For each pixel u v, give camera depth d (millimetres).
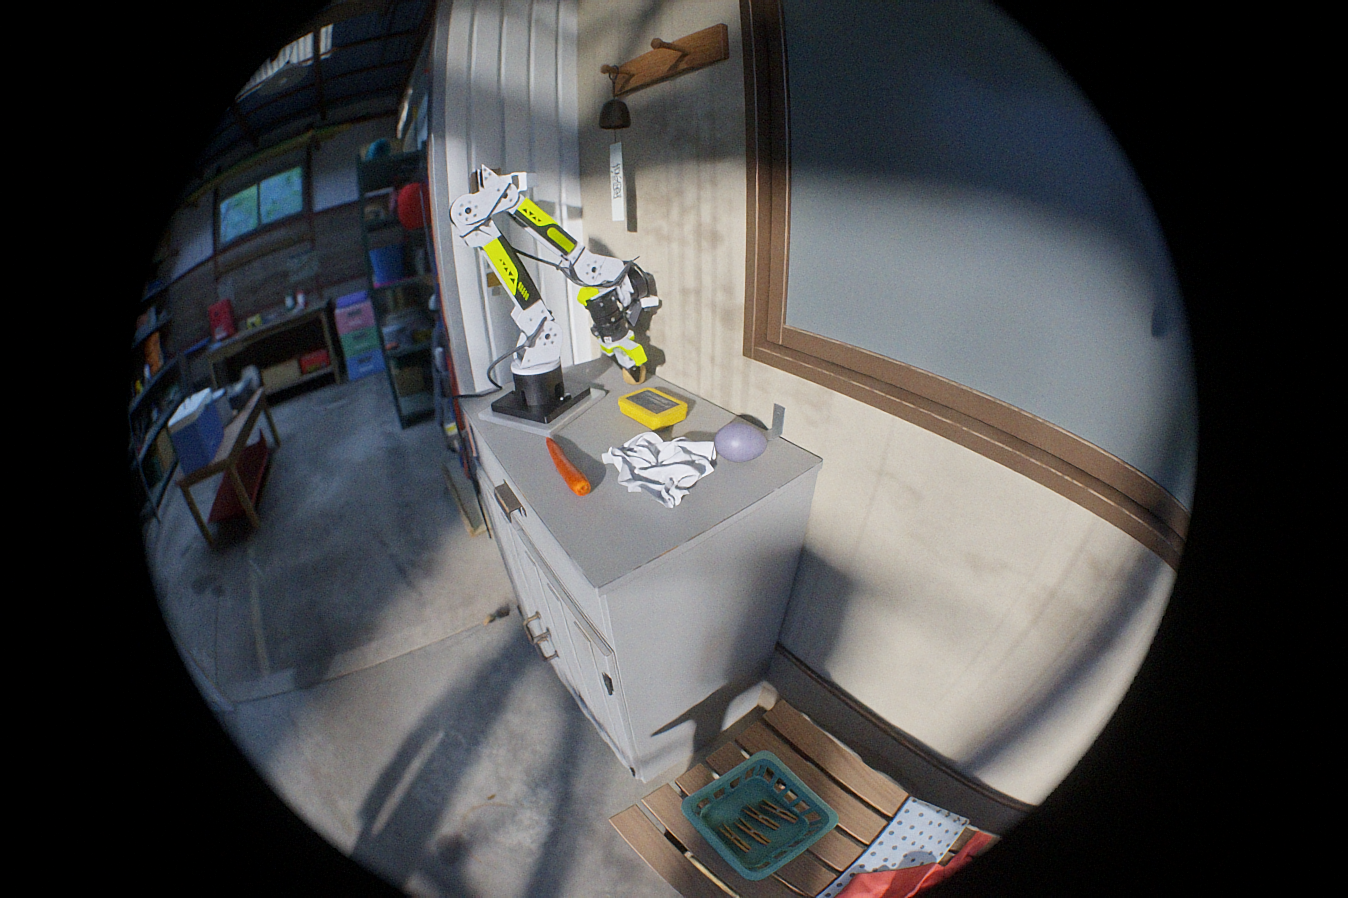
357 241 3406
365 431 2549
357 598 1324
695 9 516
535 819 722
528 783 818
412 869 454
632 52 678
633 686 583
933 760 551
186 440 1156
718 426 750
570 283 1099
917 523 542
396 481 2040
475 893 452
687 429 744
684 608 574
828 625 748
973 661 484
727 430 625
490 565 1555
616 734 715
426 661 1135
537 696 1075
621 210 787
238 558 1353
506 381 1090
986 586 458
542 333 739
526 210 636
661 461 635
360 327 3342
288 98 1795
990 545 447
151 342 1547
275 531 1586
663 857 418
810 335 646
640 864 623
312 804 493
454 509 1854
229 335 2573
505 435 738
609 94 785
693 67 577
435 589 1421
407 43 2023
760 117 540
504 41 707
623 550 492
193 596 1004
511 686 1097
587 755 914
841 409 607
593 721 892
